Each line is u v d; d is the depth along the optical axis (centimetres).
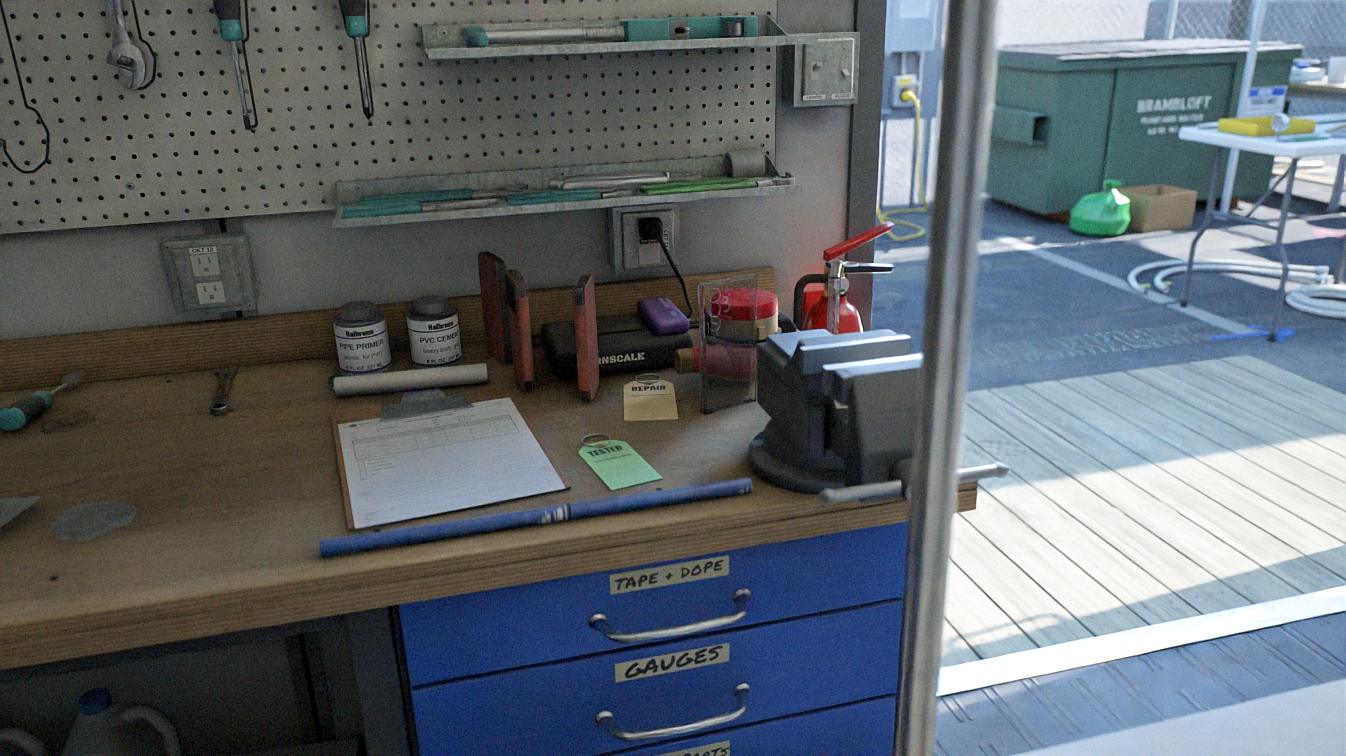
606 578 102.7
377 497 104.2
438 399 127.1
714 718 107.6
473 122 140.4
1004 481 297.0
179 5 126.3
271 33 130.0
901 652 65.1
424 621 98.9
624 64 143.0
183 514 102.6
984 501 285.8
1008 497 287.5
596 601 103.4
